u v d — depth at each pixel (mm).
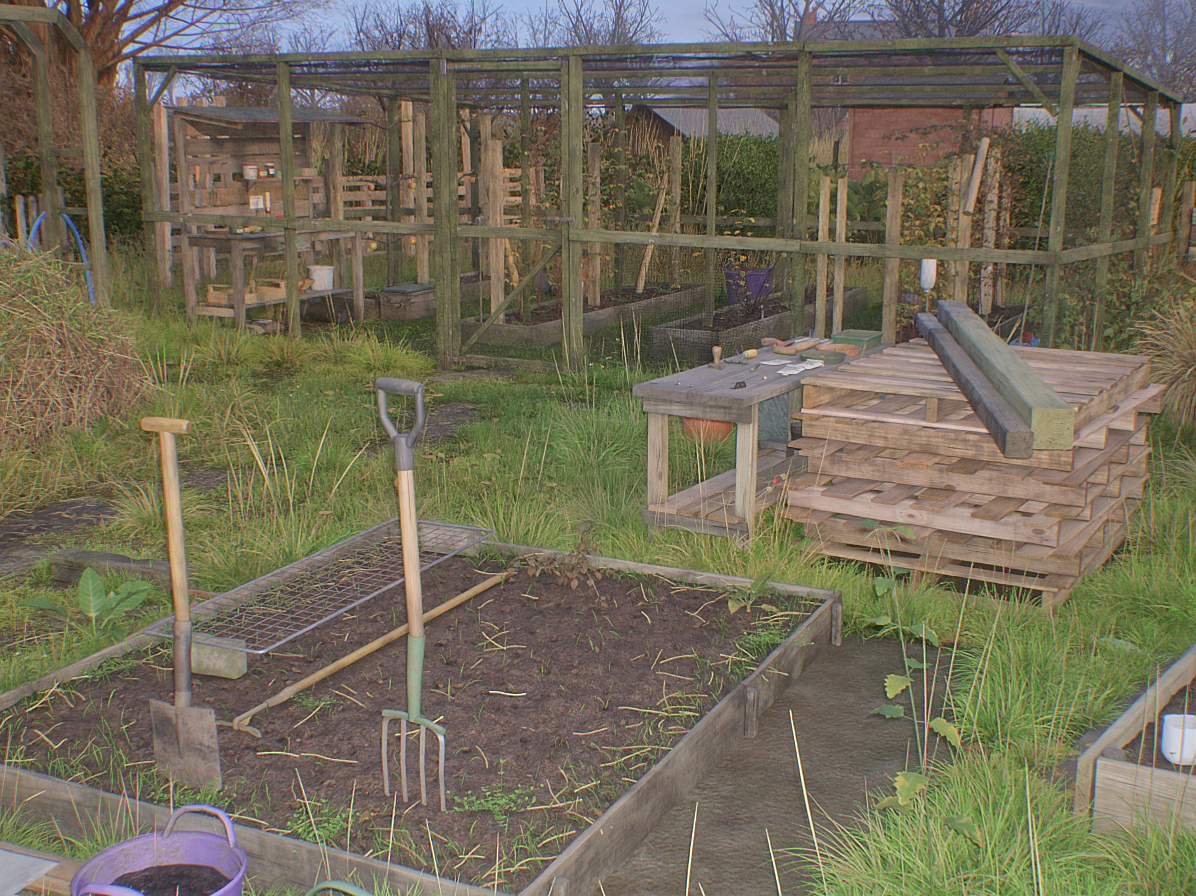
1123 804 3393
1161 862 3214
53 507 6367
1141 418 5885
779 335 11163
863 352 6171
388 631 4507
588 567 5204
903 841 3279
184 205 10998
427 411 8477
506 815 3332
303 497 6529
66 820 3424
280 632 4523
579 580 5090
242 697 4045
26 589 5161
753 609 4746
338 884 2656
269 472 7007
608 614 4703
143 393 8055
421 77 11367
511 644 4409
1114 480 5530
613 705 3980
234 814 3351
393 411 8362
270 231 11226
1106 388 5233
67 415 7262
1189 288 11069
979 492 5097
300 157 12086
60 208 9974
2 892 2965
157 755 3517
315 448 7348
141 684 4145
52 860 3095
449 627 4603
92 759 3650
